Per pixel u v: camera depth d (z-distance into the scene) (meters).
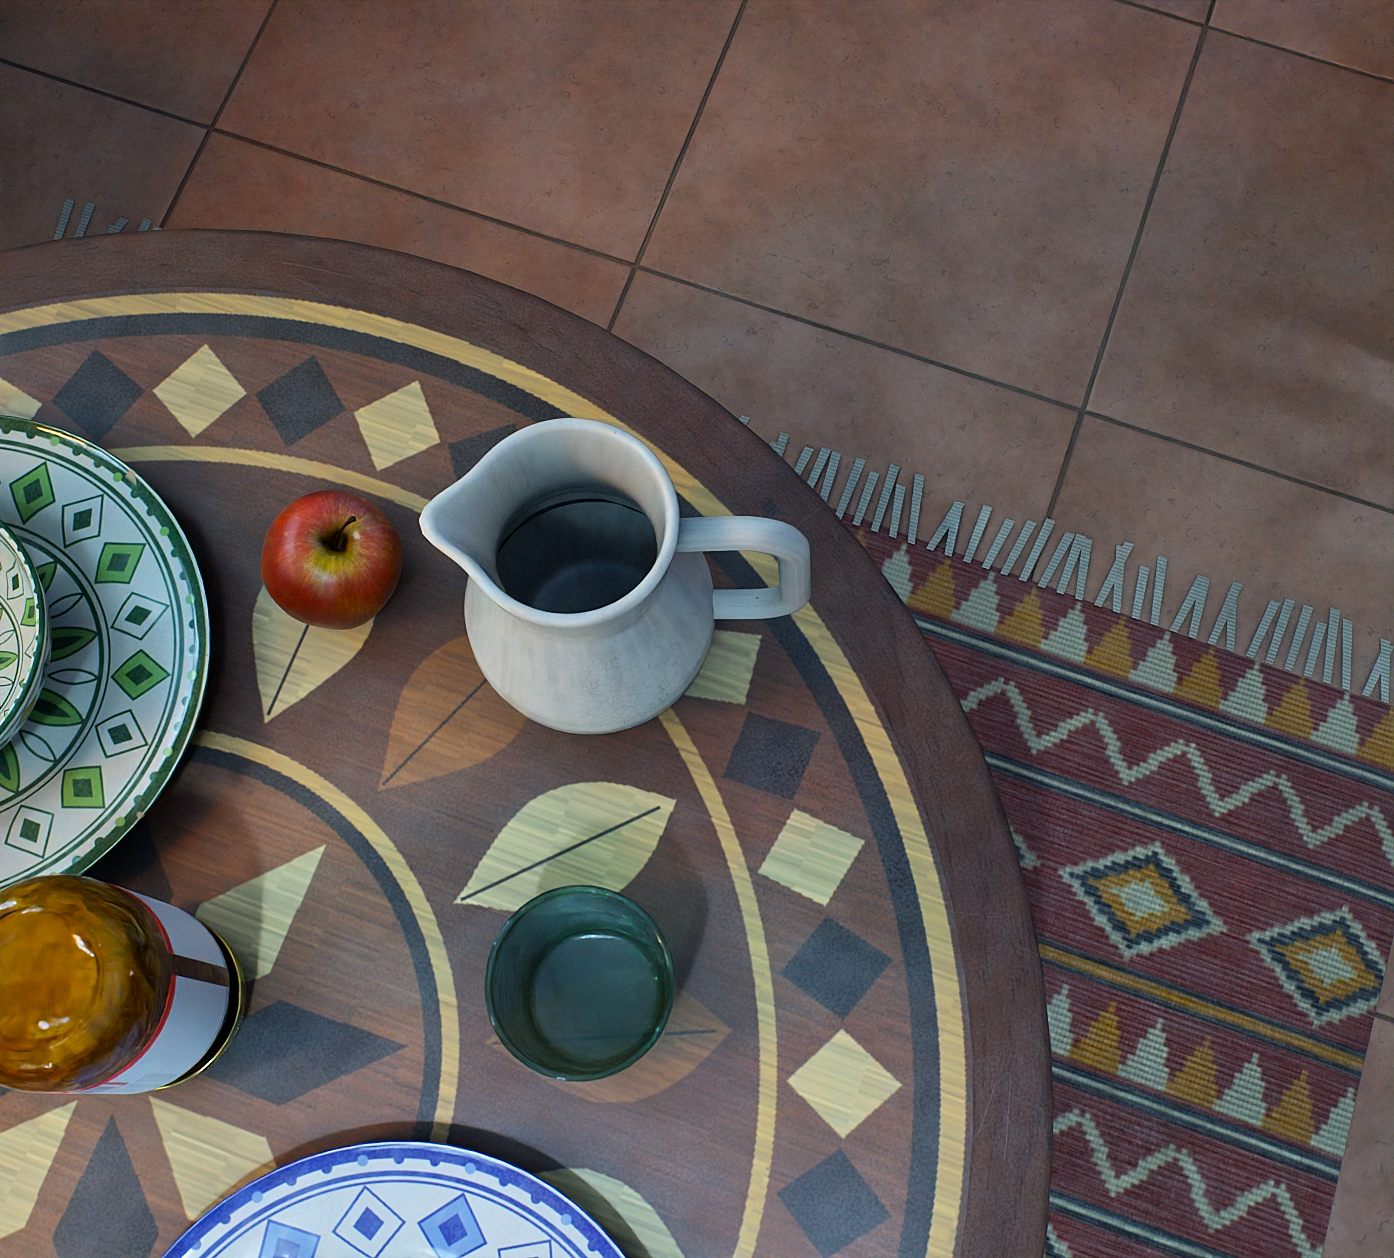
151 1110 0.677
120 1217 0.665
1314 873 1.251
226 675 0.729
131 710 0.707
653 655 0.624
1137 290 1.394
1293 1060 1.212
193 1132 0.675
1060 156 1.430
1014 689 1.290
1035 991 0.692
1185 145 1.433
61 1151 0.672
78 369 0.770
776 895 0.702
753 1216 0.666
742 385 1.368
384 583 0.695
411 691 0.727
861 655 0.733
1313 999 1.225
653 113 1.440
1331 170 1.427
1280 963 1.232
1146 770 1.273
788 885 0.704
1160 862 1.252
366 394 0.767
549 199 1.416
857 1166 0.672
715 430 0.763
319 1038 0.685
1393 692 1.296
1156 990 1.226
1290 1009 1.223
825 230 1.409
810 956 0.695
